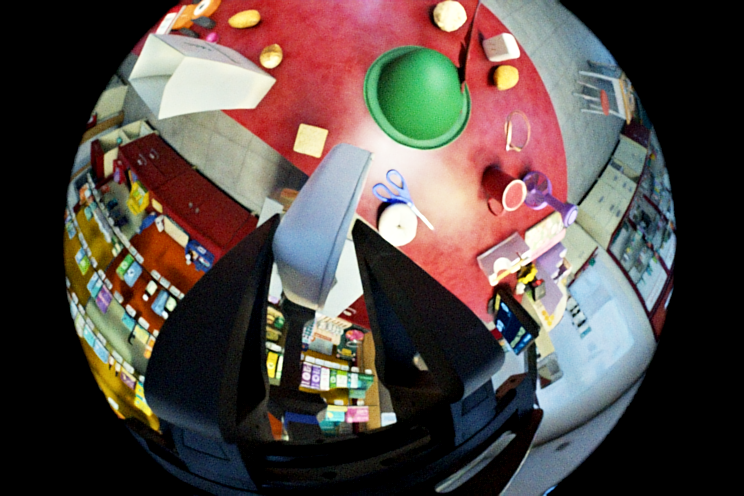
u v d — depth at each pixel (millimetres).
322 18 150
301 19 143
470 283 672
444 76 168
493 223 489
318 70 239
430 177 400
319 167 80
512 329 631
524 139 316
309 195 64
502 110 278
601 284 938
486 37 153
